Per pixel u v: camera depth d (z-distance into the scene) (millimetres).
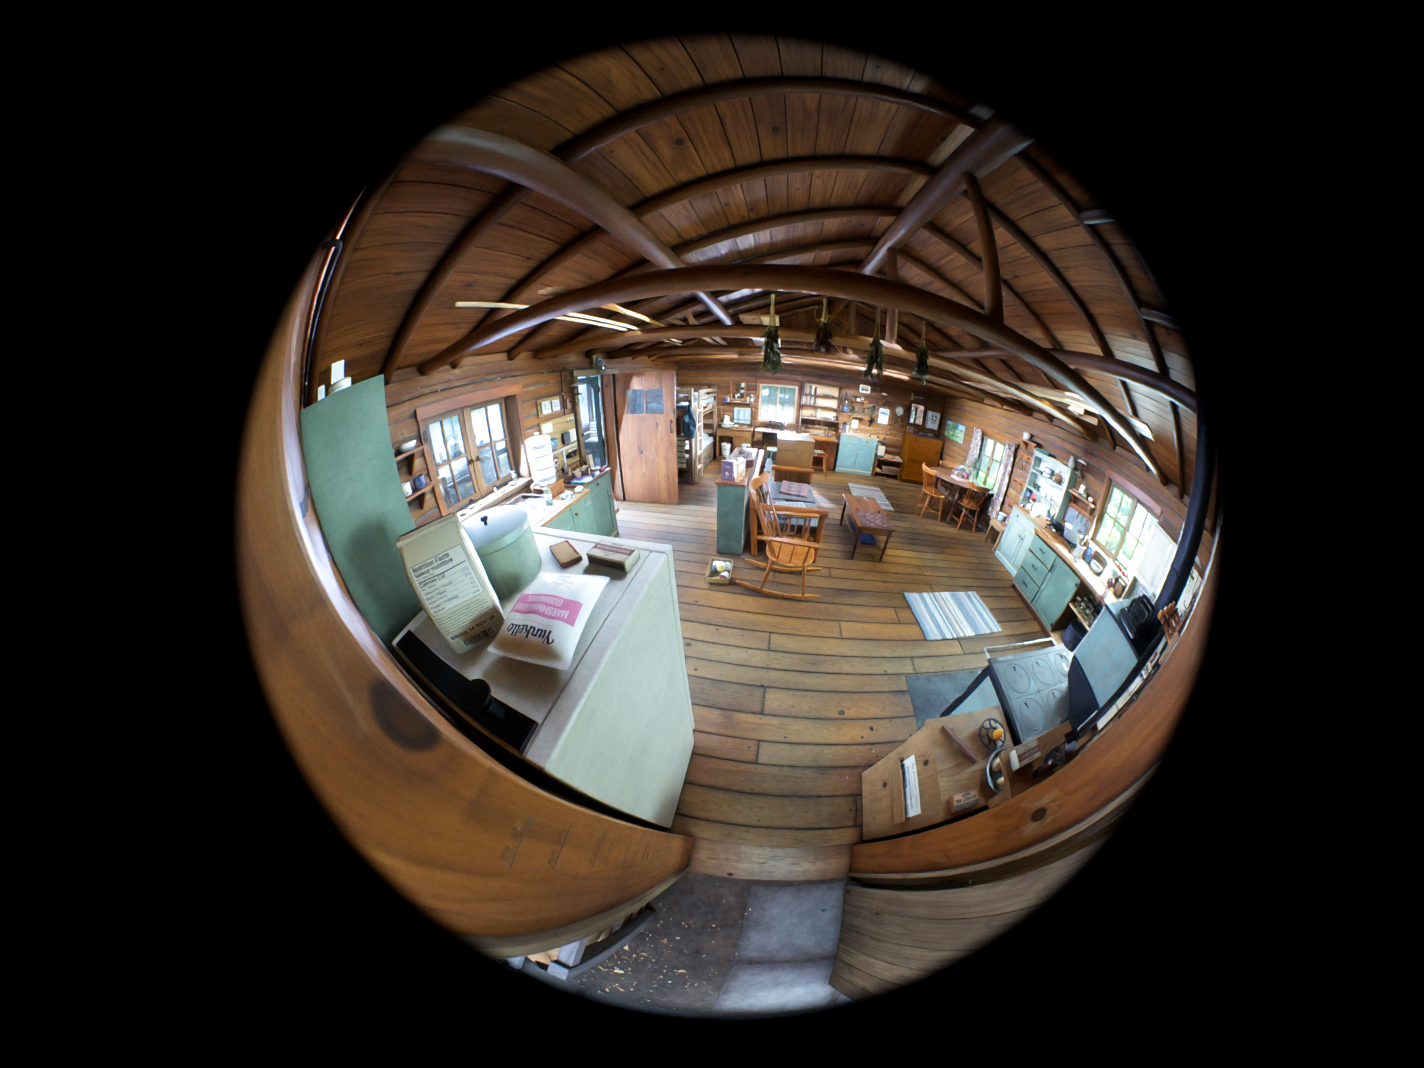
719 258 1705
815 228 1350
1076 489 1765
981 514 3859
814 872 674
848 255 1885
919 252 1345
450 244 374
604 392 3673
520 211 471
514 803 89
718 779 1235
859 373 4814
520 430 2168
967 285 1347
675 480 4164
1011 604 2299
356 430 238
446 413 1428
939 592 2622
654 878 310
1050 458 2105
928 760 707
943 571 2951
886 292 670
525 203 439
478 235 414
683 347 3249
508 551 540
